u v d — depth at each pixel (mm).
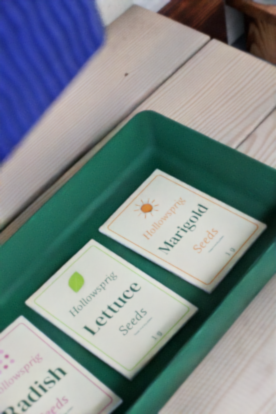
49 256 805
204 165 833
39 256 802
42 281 791
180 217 809
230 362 726
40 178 868
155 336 740
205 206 813
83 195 819
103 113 909
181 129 823
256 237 786
